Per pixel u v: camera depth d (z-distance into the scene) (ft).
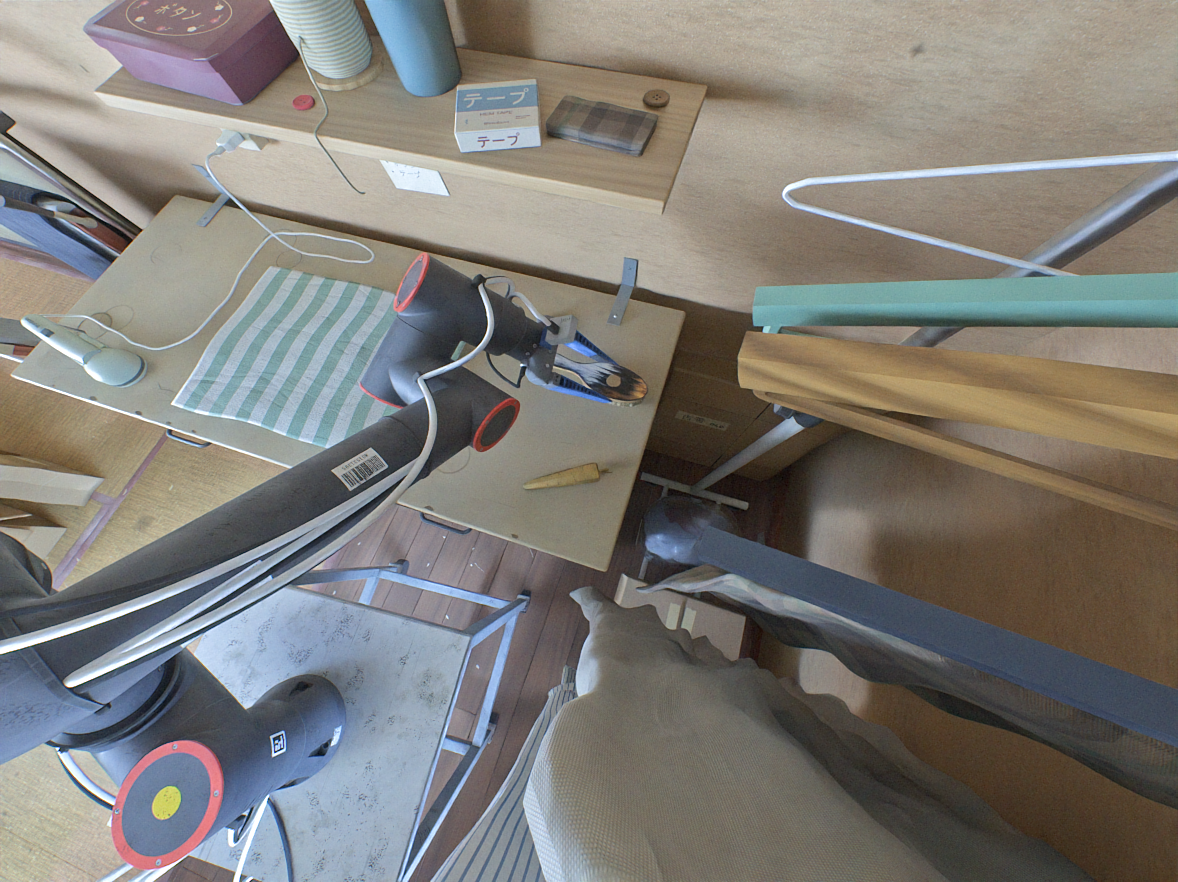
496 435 1.652
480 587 4.414
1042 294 0.467
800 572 0.439
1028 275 0.976
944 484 2.330
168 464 5.060
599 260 2.473
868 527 2.879
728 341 2.852
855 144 1.477
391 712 2.137
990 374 0.435
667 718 0.837
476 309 1.623
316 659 2.239
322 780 2.045
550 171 1.309
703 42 1.334
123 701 1.456
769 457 4.115
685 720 0.804
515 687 4.069
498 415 1.550
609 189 1.271
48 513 4.895
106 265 3.157
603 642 1.259
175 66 1.416
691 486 4.435
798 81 1.355
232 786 1.529
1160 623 1.296
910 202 1.608
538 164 1.322
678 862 0.392
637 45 1.396
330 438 2.265
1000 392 0.428
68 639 0.760
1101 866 1.256
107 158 3.069
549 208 2.205
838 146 1.500
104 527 4.808
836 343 0.510
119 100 1.553
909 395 0.482
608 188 1.273
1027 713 0.510
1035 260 0.950
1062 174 1.374
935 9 1.114
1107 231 0.833
